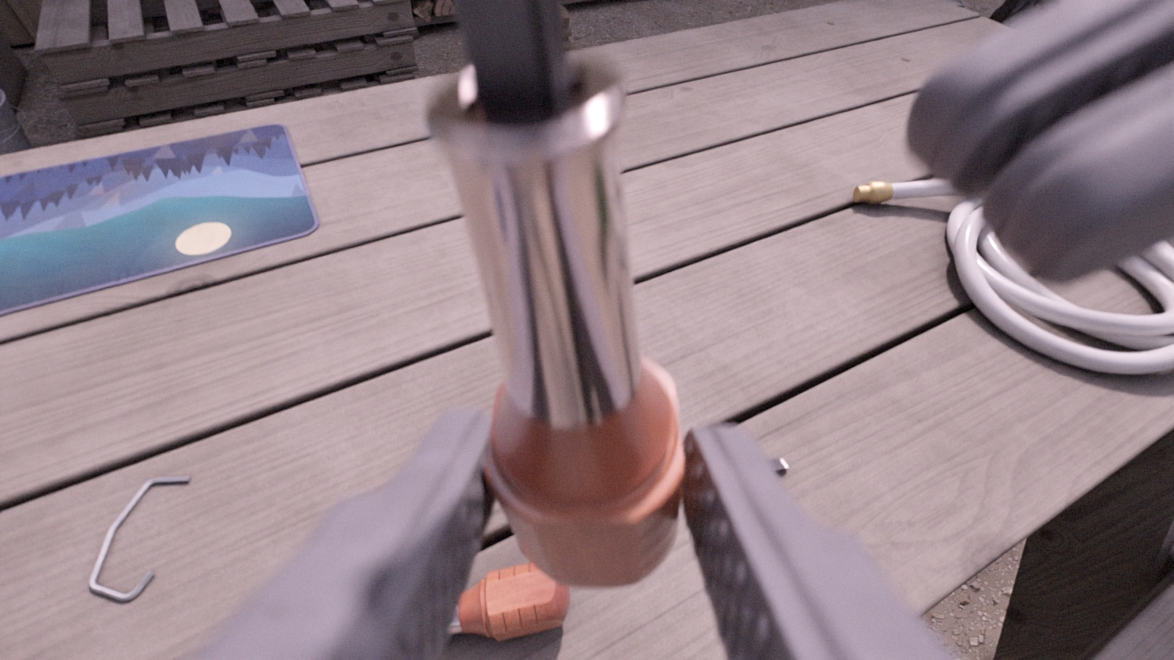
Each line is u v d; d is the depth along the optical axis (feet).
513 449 0.245
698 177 1.845
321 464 1.112
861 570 0.187
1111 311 1.490
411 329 1.357
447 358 1.302
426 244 1.571
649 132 2.033
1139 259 1.560
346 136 1.942
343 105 2.088
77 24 5.450
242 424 1.193
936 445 1.194
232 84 6.021
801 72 2.422
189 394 1.211
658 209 1.719
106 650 0.886
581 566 0.294
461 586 0.233
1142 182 0.164
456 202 1.709
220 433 1.181
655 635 0.930
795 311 1.445
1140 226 0.172
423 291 1.446
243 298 1.407
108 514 1.031
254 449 1.129
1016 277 1.501
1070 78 0.186
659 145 1.975
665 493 0.248
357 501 0.211
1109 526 2.266
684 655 0.912
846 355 1.351
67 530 1.009
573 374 0.193
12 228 1.549
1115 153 0.169
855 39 2.693
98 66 5.382
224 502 1.054
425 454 0.261
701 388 1.270
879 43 2.671
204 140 1.884
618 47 2.533
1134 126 0.169
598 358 0.191
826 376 1.344
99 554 0.983
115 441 1.130
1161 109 0.168
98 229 1.559
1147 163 0.165
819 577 0.181
